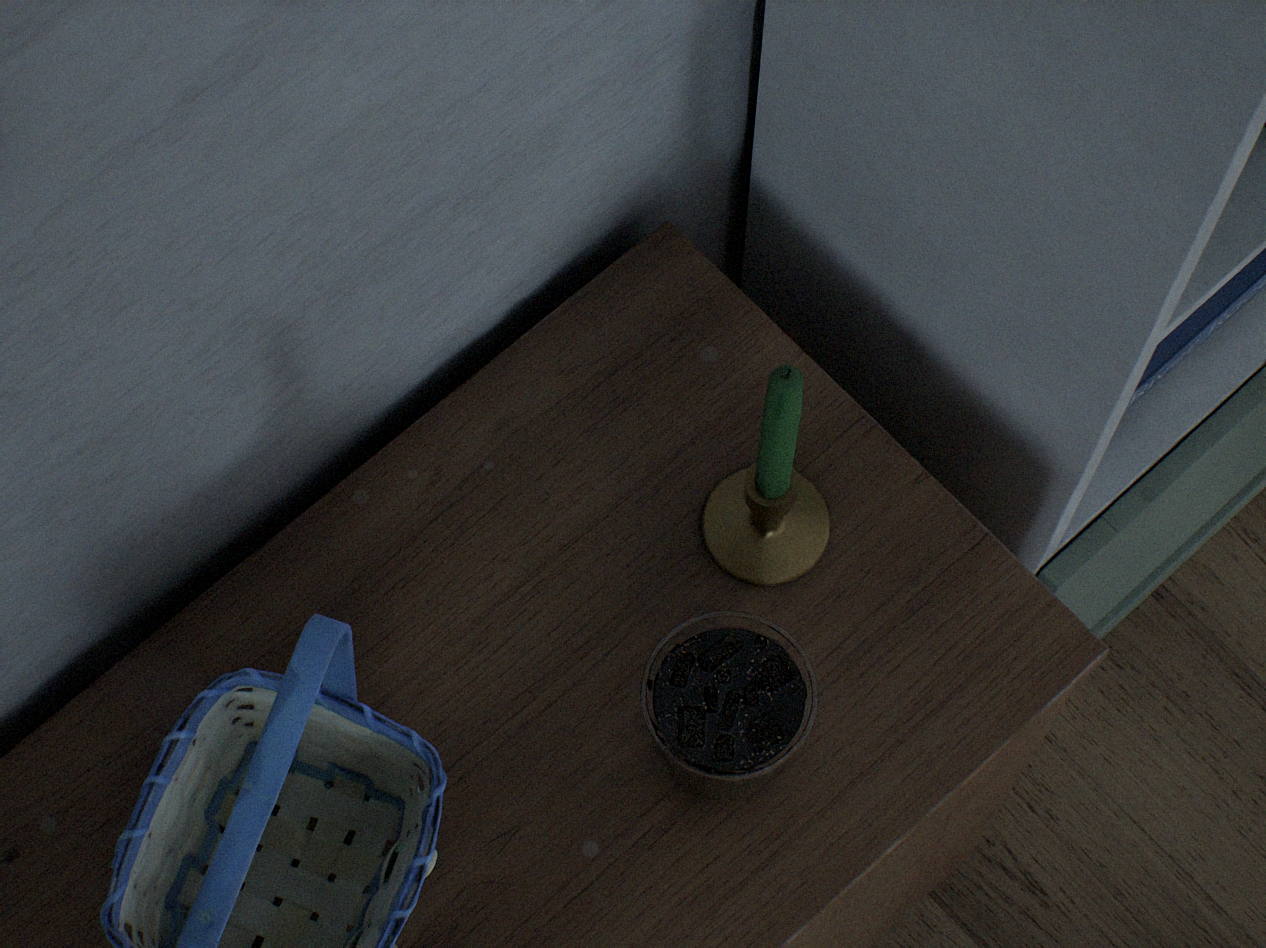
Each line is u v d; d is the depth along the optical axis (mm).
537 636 1452
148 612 1486
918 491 1484
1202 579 2300
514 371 1517
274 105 1133
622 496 1485
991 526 1693
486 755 1425
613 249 1593
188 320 1234
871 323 1614
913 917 2182
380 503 1485
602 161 1468
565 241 1522
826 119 1449
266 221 1214
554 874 1398
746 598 1460
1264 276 1698
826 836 1404
